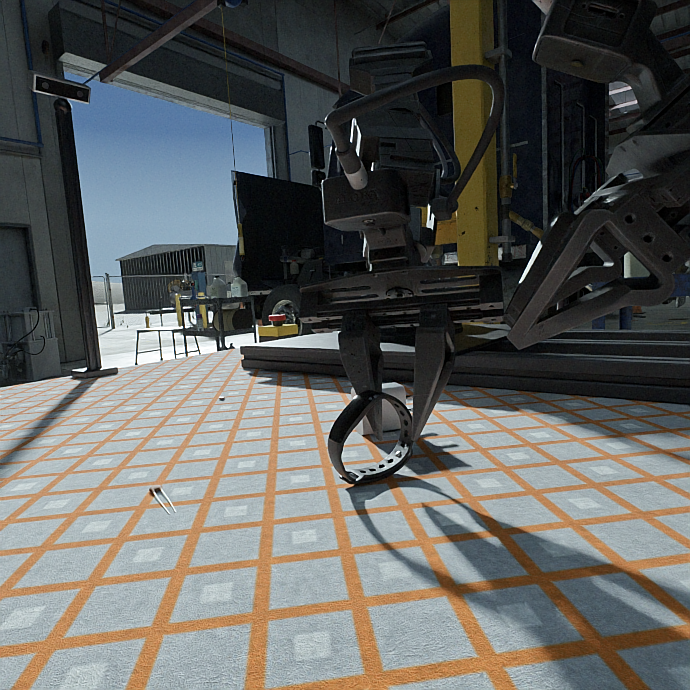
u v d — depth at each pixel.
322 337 0.872
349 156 0.249
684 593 0.195
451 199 0.366
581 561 0.221
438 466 0.346
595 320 1.463
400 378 0.664
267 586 0.216
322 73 11.729
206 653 0.178
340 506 0.292
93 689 0.164
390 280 0.347
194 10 5.117
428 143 0.409
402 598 0.202
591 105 5.806
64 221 7.424
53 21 7.185
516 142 4.237
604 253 0.300
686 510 0.262
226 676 0.166
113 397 0.670
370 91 0.573
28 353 5.787
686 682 0.153
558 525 0.254
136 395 0.674
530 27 4.032
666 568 0.212
